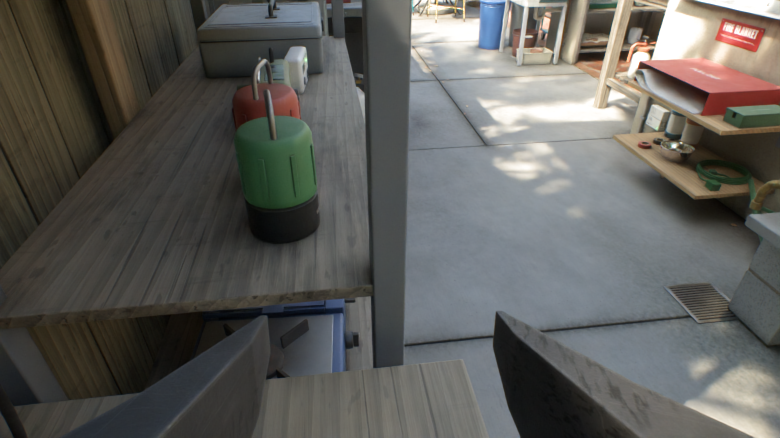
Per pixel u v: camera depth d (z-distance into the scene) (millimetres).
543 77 4212
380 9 346
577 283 1883
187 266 520
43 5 747
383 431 429
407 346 1617
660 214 2304
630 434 64
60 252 544
